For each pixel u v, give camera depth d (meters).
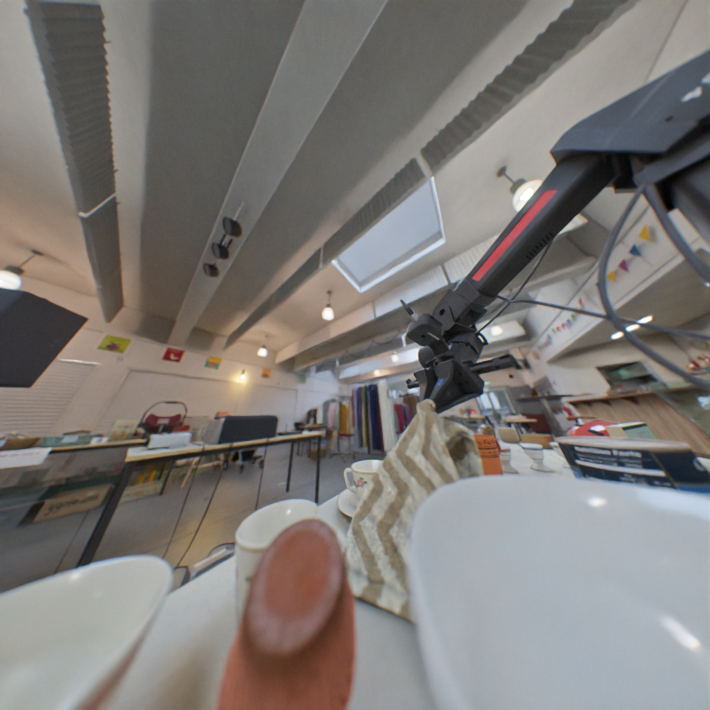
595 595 0.091
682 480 0.137
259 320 4.096
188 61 1.495
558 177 0.195
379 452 4.191
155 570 0.107
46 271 3.370
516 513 0.116
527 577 0.097
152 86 1.596
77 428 3.422
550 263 3.203
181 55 1.469
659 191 0.152
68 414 3.388
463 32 1.433
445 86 1.665
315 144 1.977
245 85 1.613
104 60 1.393
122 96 1.637
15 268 2.776
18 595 0.094
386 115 1.810
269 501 1.867
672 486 0.138
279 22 1.365
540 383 6.527
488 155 2.126
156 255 3.161
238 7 1.310
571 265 2.942
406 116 1.821
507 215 2.788
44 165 2.036
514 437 0.765
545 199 0.204
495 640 0.075
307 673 0.068
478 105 1.568
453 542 0.094
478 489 0.123
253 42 1.432
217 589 0.153
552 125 1.925
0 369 0.829
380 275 4.066
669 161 0.132
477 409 9.748
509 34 1.449
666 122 0.131
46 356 0.965
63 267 3.305
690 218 0.138
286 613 0.077
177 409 4.666
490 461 0.357
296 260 3.392
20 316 0.875
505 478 0.129
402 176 2.010
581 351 5.192
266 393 6.826
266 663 0.066
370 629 0.119
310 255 3.303
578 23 1.186
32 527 1.576
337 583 0.088
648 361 4.414
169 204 2.447
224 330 5.783
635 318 3.637
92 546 0.789
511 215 2.791
